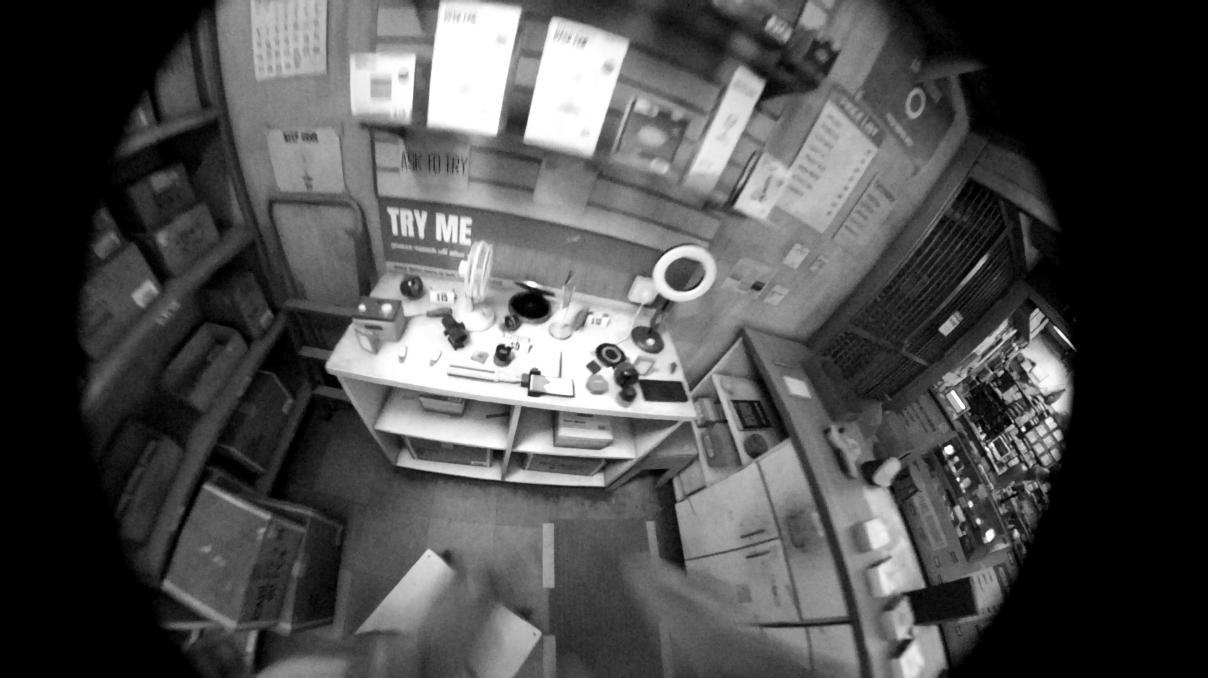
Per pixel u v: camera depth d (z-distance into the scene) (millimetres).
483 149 647
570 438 994
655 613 66
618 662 872
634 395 756
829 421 891
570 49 356
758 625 731
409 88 369
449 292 841
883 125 512
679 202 772
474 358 745
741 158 653
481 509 1220
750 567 824
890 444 1758
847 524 596
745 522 920
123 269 259
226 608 310
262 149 516
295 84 425
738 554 899
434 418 994
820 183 689
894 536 585
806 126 574
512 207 762
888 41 330
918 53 317
